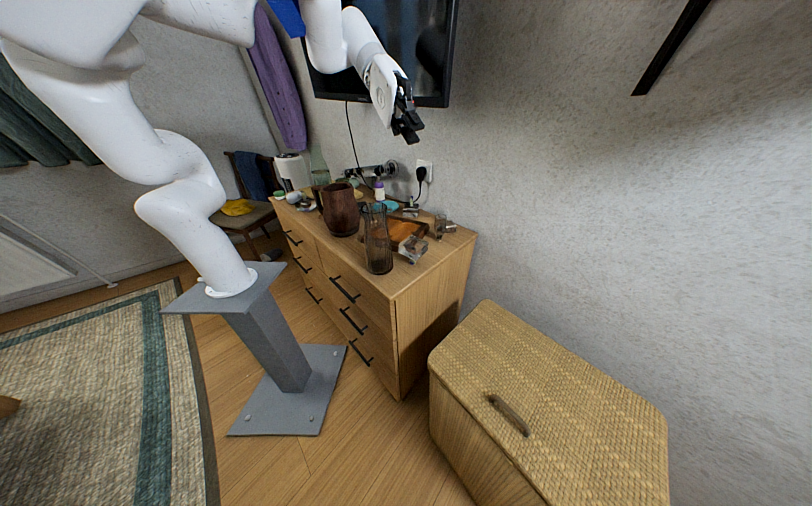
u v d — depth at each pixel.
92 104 0.430
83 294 1.682
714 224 0.467
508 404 0.552
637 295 0.588
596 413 0.549
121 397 1.152
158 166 0.497
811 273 0.441
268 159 1.671
